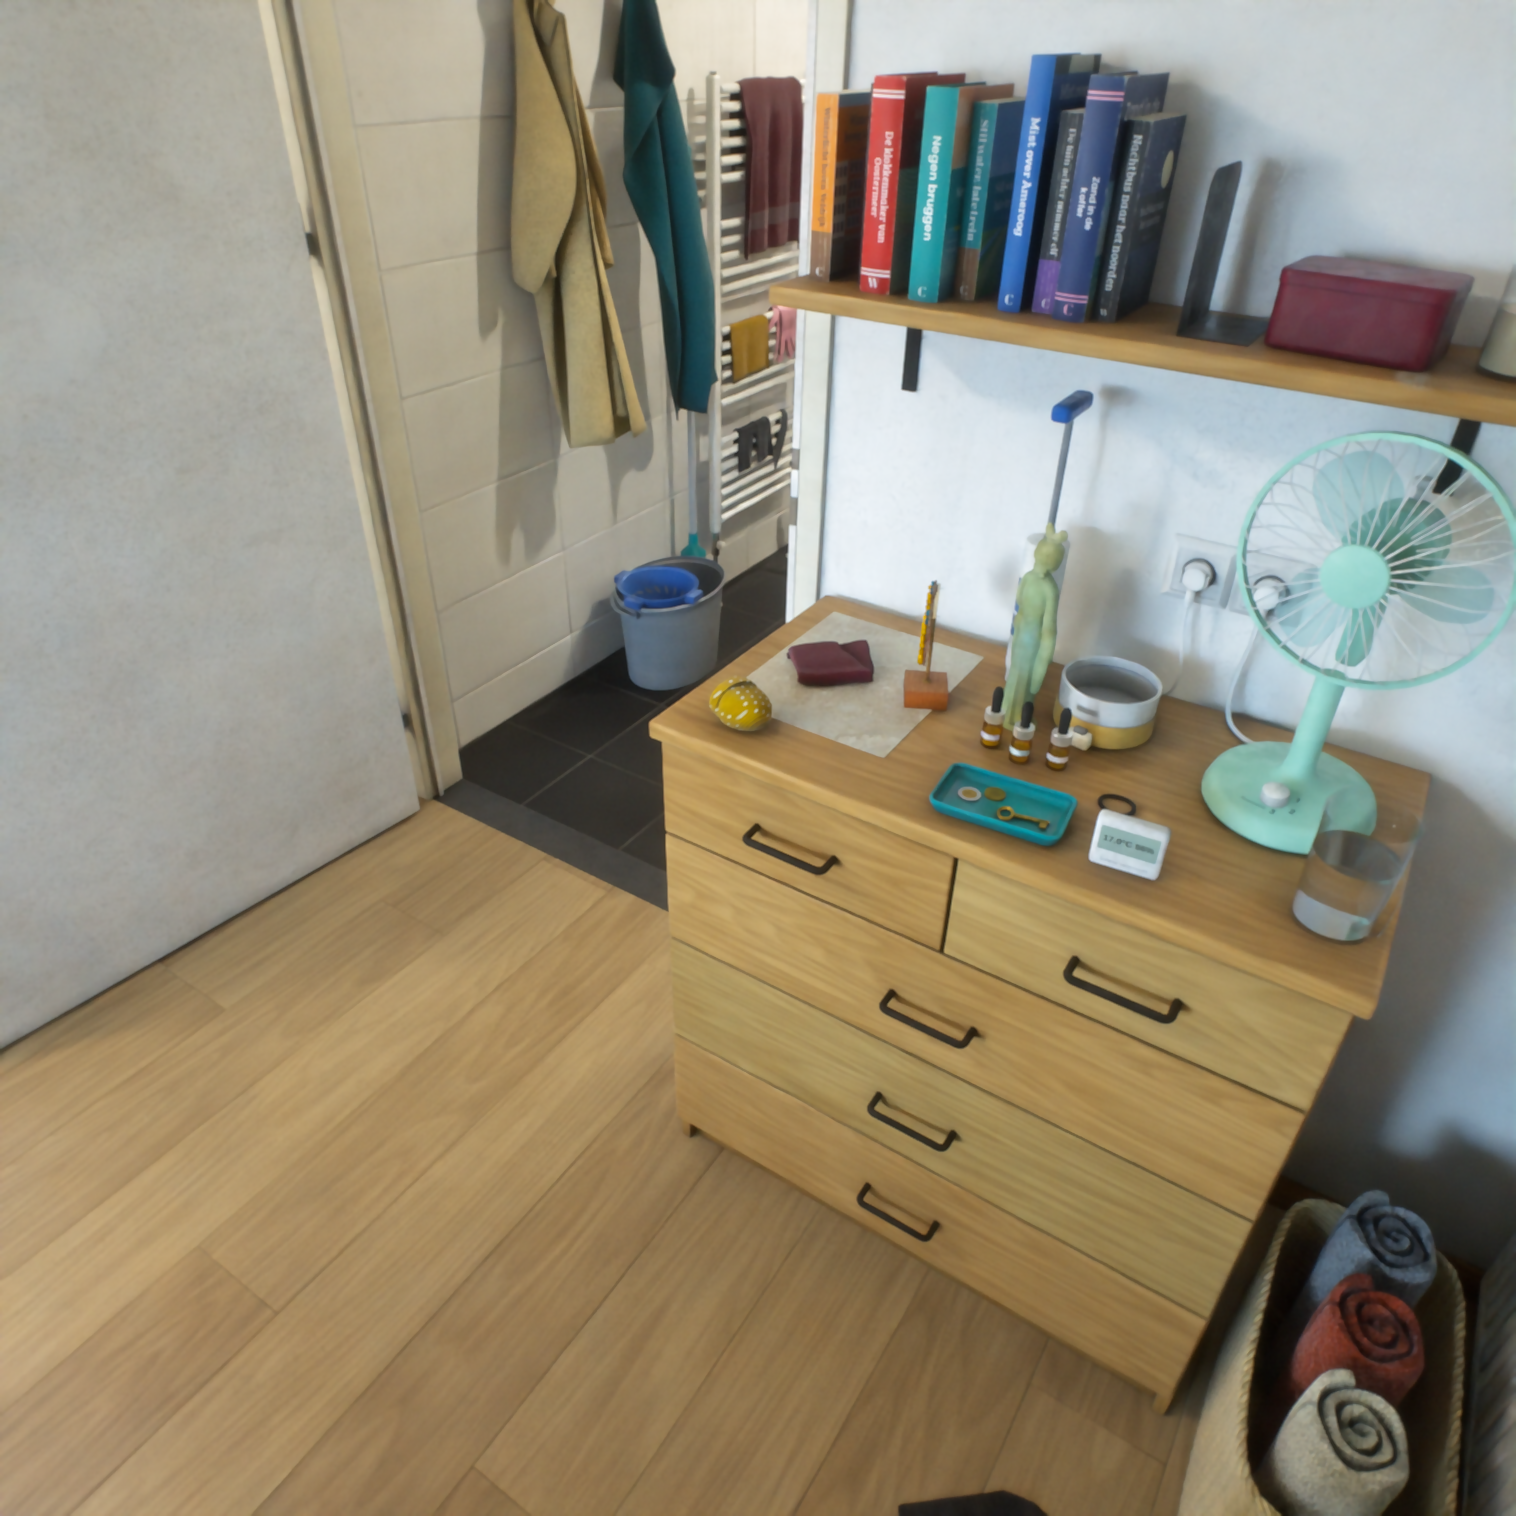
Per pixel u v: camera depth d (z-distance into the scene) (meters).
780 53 2.974
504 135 2.292
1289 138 1.098
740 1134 1.718
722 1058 1.649
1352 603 1.045
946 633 1.565
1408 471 1.178
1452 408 0.962
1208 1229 1.254
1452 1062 1.480
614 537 3.050
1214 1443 1.302
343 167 1.907
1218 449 1.274
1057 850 1.163
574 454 2.798
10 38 1.456
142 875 2.058
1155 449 1.313
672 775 1.395
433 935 2.240
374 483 2.182
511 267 2.423
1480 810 1.304
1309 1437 1.129
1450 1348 1.298
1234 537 1.311
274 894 2.333
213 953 2.185
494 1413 1.483
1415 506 1.043
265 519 1.993
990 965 1.246
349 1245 1.679
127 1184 1.757
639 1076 1.955
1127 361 1.093
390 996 2.100
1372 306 1.000
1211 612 1.369
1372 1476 1.092
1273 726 1.395
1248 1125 1.150
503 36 2.210
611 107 2.522
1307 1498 1.151
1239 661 1.379
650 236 2.570
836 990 1.419
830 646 1.484
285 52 1.759
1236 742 1.344
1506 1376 1.267
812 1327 1.588
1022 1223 1.436
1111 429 1.330
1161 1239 1.305
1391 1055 1.526
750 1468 1.433
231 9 1.650
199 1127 1.848
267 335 1.873
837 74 1.298
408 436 2.335
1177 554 1.347
